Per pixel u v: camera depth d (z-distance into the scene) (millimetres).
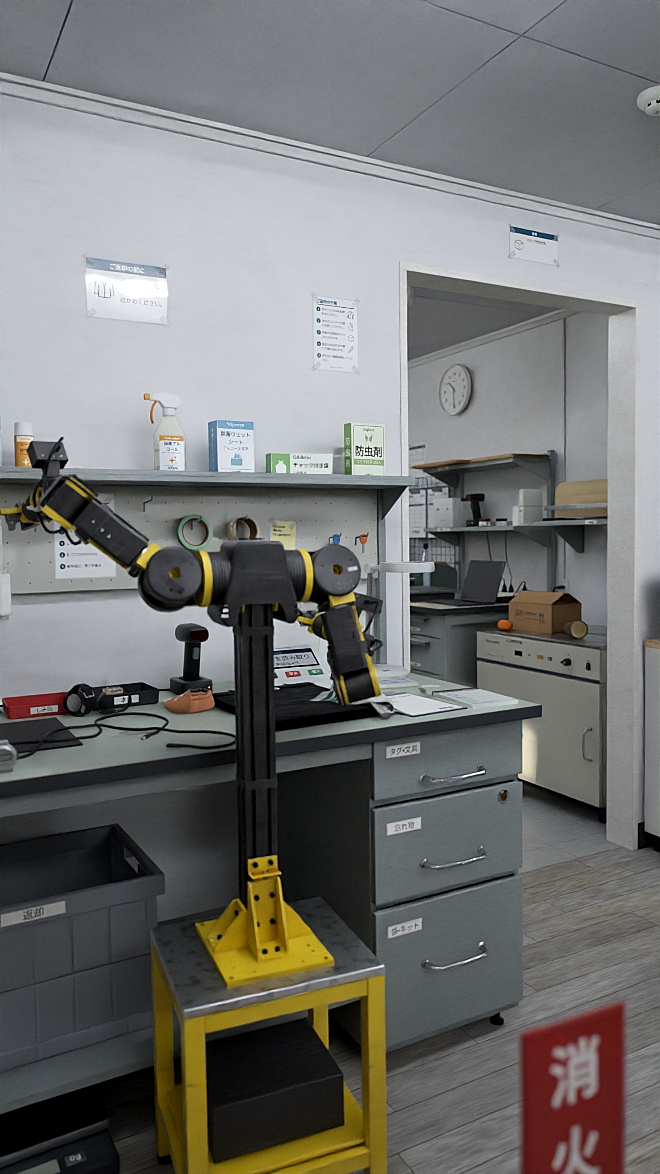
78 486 1453
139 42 1962
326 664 2594
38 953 1690
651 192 2878
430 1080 1913
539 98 2243
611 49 2019
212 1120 1467
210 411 2382
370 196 2600
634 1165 1648
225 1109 1469
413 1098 1853
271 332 2461
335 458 2579
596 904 2802
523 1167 710
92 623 2250
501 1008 2091
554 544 4456
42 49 1985
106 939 1757
